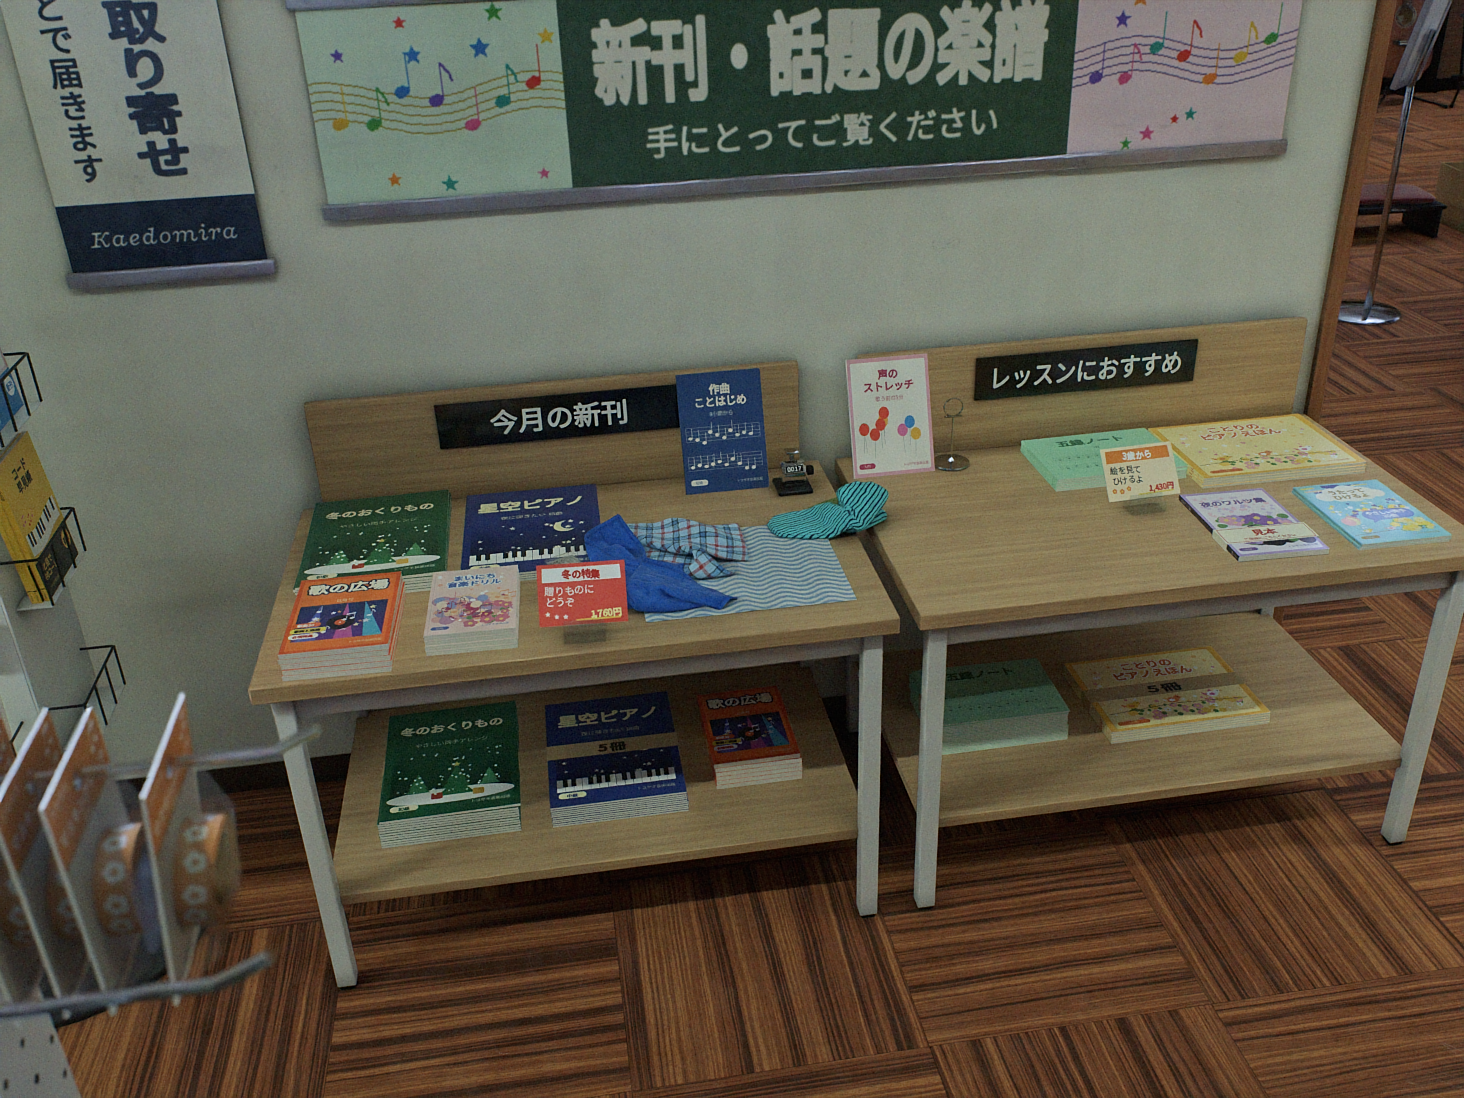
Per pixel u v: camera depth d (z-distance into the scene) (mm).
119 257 2117
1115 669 2527
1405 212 5940
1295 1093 1915
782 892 2316
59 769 513
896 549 2146
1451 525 2155
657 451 2386
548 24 2057
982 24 2157
